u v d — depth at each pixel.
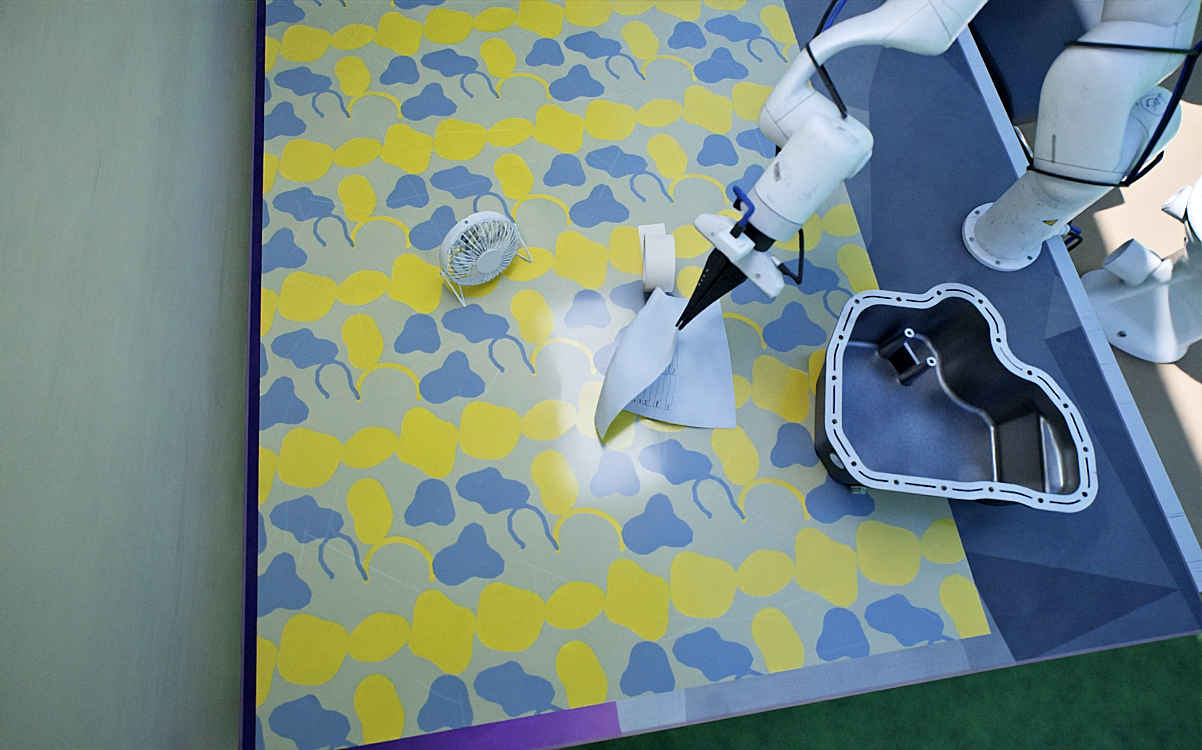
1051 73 0.725
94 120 0.870
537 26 1.197
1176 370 1.947
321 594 0.874
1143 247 1.788
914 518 0.909
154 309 0.948
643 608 0.870
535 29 1.194
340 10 1.208
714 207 1.071
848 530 0.904
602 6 1.213
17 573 0.681
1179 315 1.792
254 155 1.104
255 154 1.104
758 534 0.902
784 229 0.742
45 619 0.709
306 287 1.022
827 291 1.023
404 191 1.080
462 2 1.215
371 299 1.016
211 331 1.089
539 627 0.862
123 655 0.813
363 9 1.209
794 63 0.730
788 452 0.939
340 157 1.102
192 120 1.104
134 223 0.926
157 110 1.010
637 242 1.050
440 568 0.886
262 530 0.901
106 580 0.799
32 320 0.735
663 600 0.873
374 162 1.098
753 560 0.890
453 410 0.958
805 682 0.842
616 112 1.133
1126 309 1.894
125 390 0.869
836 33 0.697
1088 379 0.978
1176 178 2.169
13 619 0.671
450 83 1.153
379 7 1.211
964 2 0.645
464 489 0.921
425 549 0.894
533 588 0.878
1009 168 1.100
